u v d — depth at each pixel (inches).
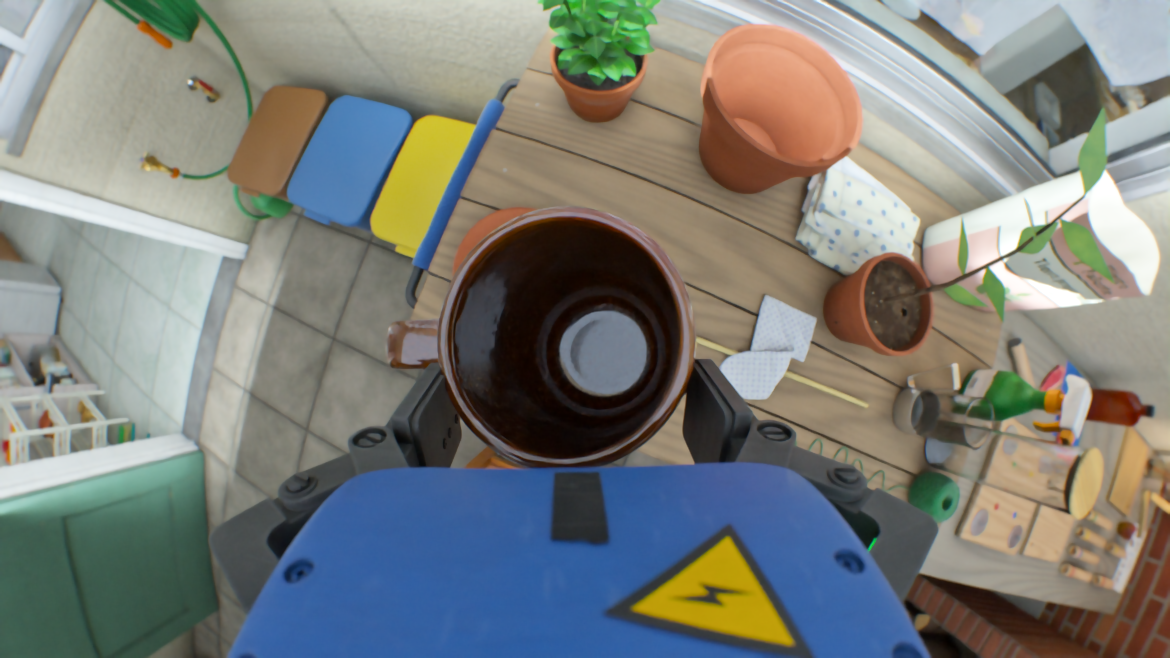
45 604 21.37
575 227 5.24
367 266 56.72
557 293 8.60
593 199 19.95
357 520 2.33
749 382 19.39
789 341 19.31
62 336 61.30
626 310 8.94
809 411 19.46
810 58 13.99
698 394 5.06
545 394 8.64
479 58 27.67
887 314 15.62
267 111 37.89
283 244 57.44
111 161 27.42
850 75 15.44
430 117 36.93
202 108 37.38
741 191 19.17
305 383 57.11
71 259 61.26
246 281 57.77
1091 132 3.95
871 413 19.29
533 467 4.77
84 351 60.55
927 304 15.21
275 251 57.51
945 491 16.69
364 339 56.70
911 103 15.26
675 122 19.80
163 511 47.31
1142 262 7.78
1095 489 8.37
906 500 19.13
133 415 59.31
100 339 60.11
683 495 2.59
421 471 2.93
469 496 2.61
